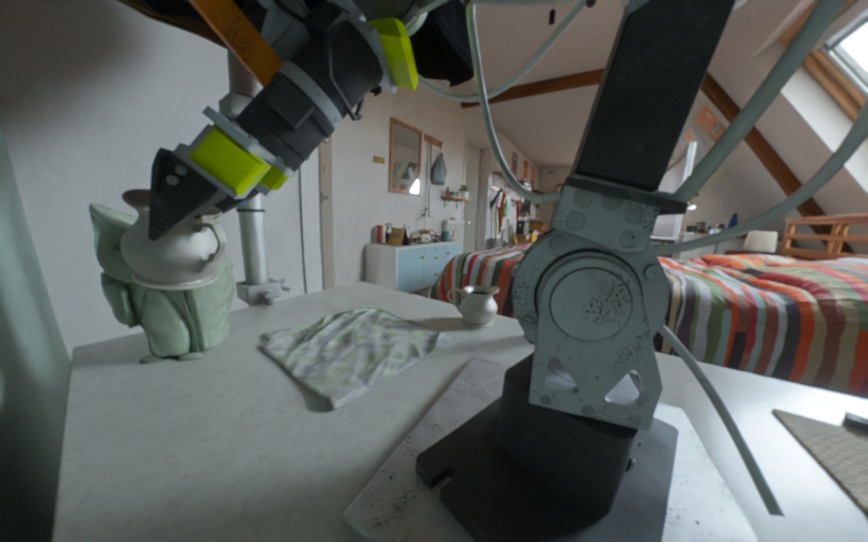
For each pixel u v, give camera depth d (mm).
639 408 117
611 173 111
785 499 148
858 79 1288
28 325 336
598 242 114
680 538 123
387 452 186
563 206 117
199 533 124
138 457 161
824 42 1294
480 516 129
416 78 200
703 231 3388
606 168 112
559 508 133
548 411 139
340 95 182
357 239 2300
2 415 215
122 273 240
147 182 590
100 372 244
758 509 143
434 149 3037
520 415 155
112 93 515
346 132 2013
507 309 1328
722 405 155
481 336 395
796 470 167
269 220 862
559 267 122
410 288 2428
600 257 118
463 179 3720
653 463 159
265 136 168
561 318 123
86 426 180
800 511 140
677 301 956
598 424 125
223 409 213
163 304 261
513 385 158
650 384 114
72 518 122
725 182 2806
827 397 249
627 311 111
